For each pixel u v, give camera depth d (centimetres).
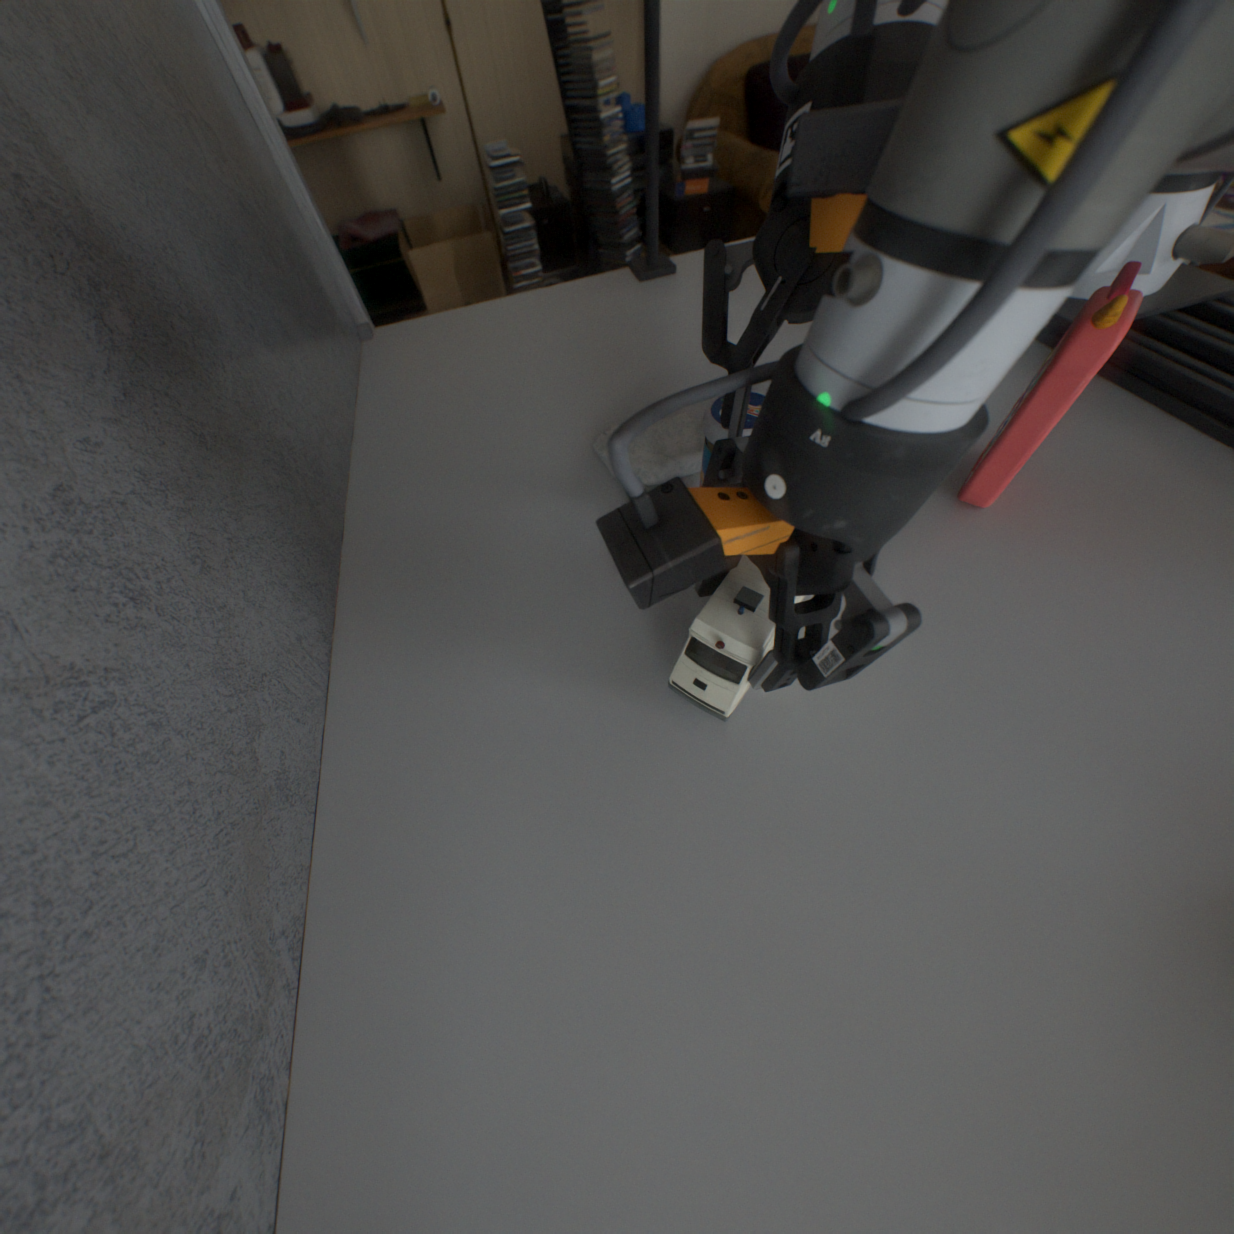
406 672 35.7
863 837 26.0
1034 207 10.4
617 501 43.9
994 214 10.7
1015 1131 19.3
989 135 10.1
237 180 44.2
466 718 32.9
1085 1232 17.7
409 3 217.2
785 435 16.7
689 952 23.9
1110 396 44.2
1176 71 8.7
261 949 23.4
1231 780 25.5
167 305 29.6
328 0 210.8
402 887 27.2
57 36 26.6
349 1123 21.8
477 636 36.9
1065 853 24.5
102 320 24.3
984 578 34.5
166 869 19.8
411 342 68.6
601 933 24.8
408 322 72.8
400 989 24.5
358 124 217.9
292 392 43.5
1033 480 39.4
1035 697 29.2
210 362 32.4
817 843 26.0
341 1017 24.1
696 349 58.0
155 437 25.7
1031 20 9.0
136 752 19.9
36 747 16.5
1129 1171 18.4
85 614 19.4
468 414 55.6
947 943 23.0
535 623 36.9
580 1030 22.7
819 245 23.4
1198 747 26.6
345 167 253.4
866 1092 20.4
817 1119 20.1
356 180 258.5
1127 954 22.0
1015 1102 19.8
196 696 23.7
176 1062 18.2
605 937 24.7
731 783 28.4
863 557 18.9
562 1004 23.4
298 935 26.1
